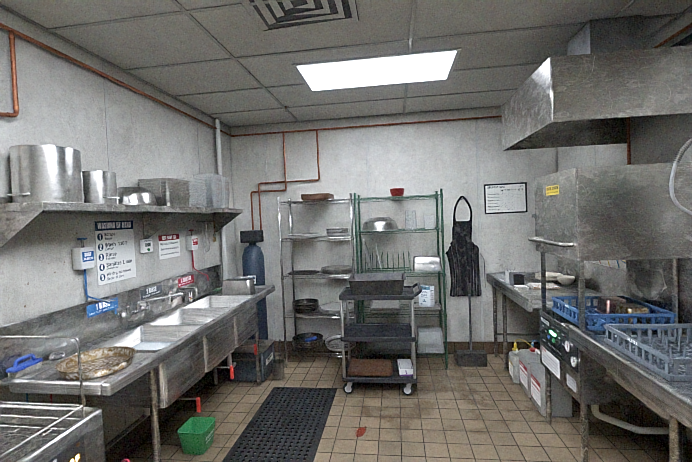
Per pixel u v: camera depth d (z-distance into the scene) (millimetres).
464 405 3088
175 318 3036
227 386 3629
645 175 2085
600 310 2555
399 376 3358
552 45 2587
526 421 2812
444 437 2658
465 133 4119
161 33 2206
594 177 2121
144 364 1887
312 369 3957
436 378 3617
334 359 4211
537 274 3875
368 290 3319
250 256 4165
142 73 2780
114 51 2406
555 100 2002
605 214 2122
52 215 2107
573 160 3646
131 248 2732
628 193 2101
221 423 2964
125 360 1871
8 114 1829
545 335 2683
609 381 2168
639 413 2738
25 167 1758
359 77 3031
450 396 3250
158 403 2115
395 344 3902
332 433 2767
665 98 1929
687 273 2123
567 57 1984
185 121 3521
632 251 2111
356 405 3165
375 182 4274
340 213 4343
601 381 2174
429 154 4180
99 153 2466
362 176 4291
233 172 4497
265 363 3741
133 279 2746
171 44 2349
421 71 2956
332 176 4338
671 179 1730
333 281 4388
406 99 3668
